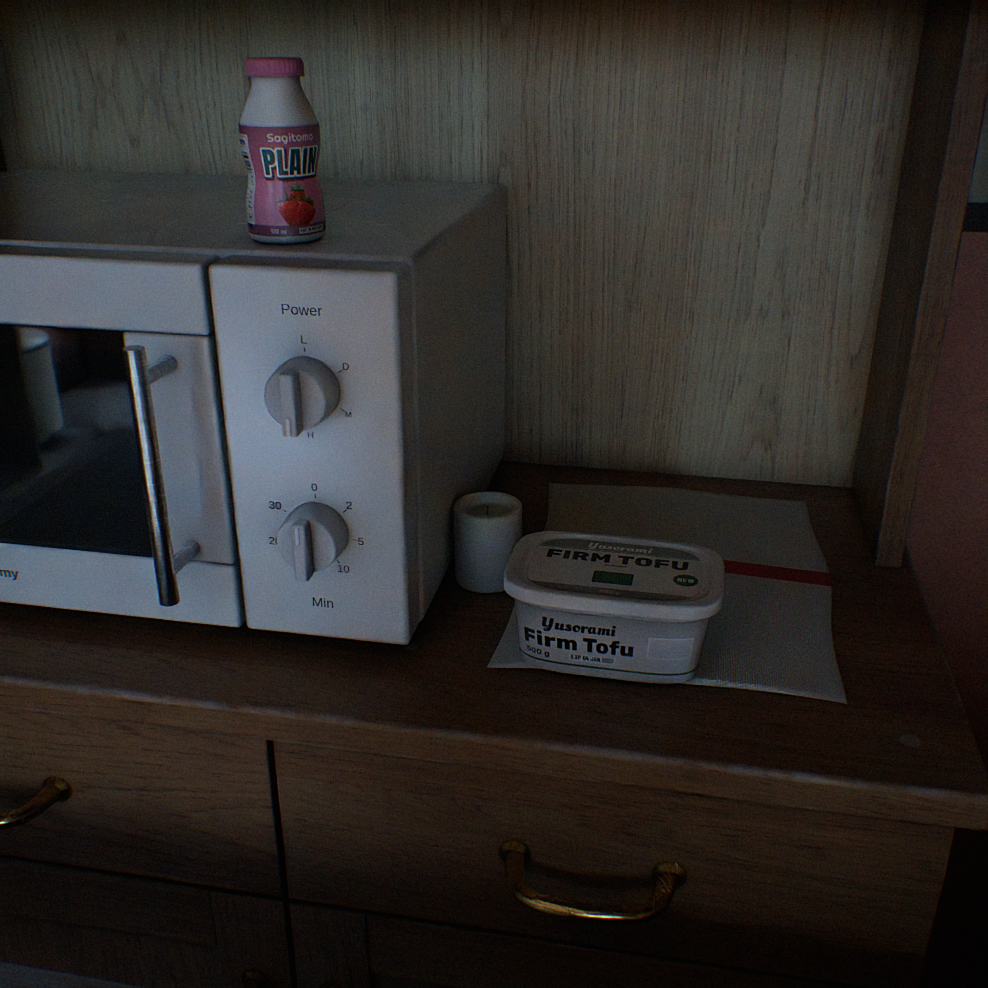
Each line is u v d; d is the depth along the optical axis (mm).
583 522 878
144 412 596
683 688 663
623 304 920
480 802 657
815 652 699
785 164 849
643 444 969
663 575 669
